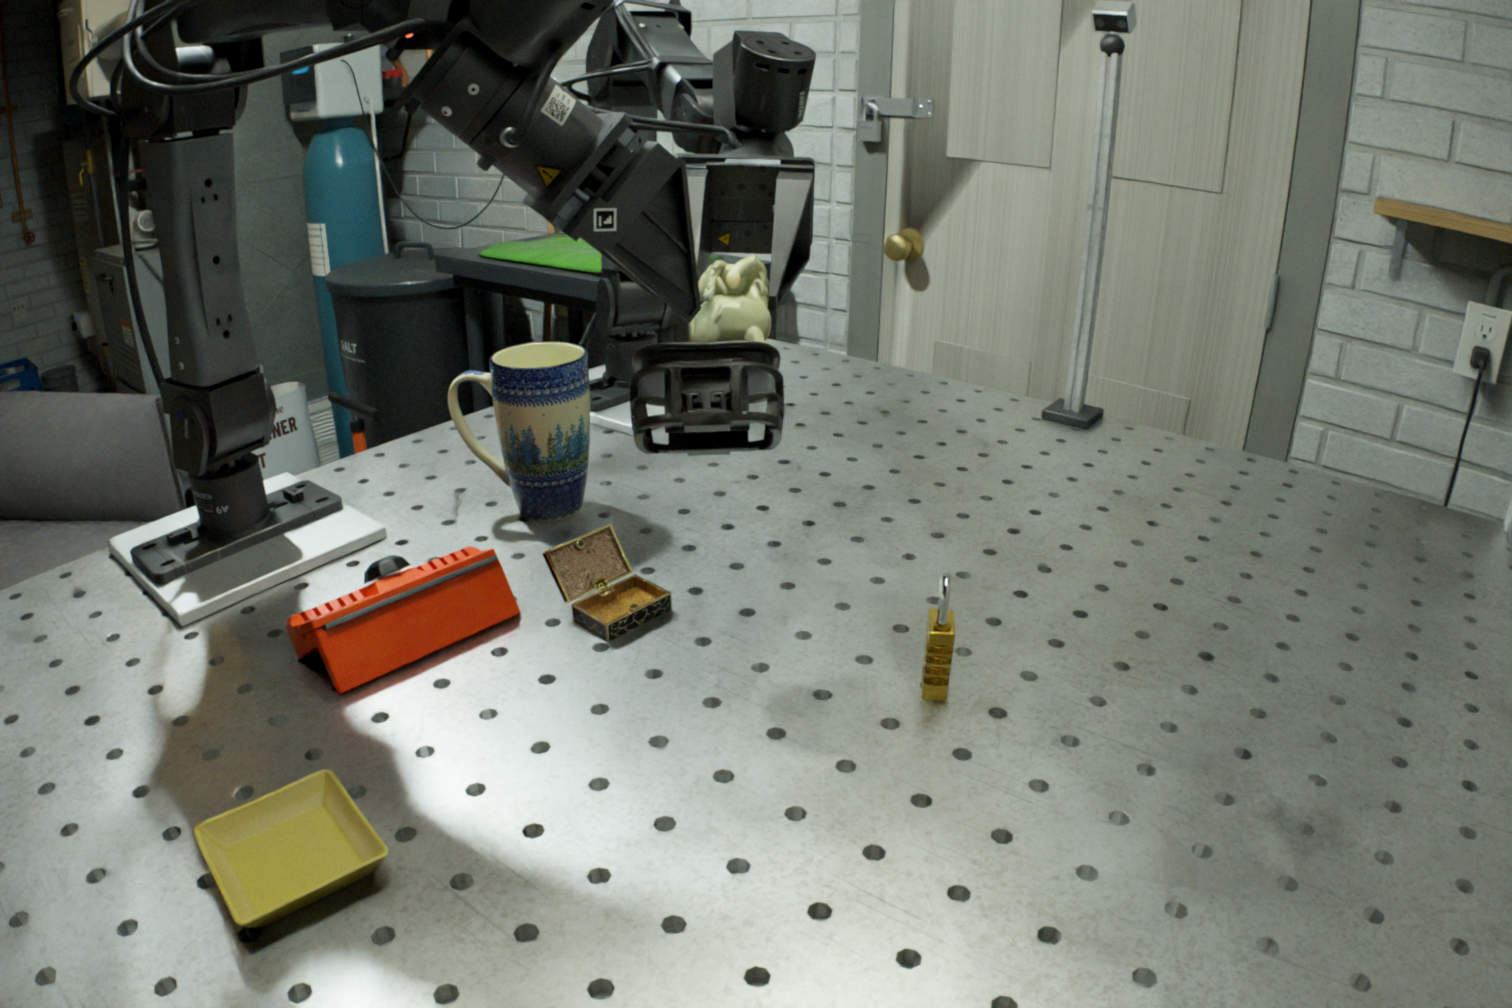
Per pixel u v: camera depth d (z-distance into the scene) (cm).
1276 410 147.0
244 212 235.1
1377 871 44.7
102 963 36.2
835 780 52.8
